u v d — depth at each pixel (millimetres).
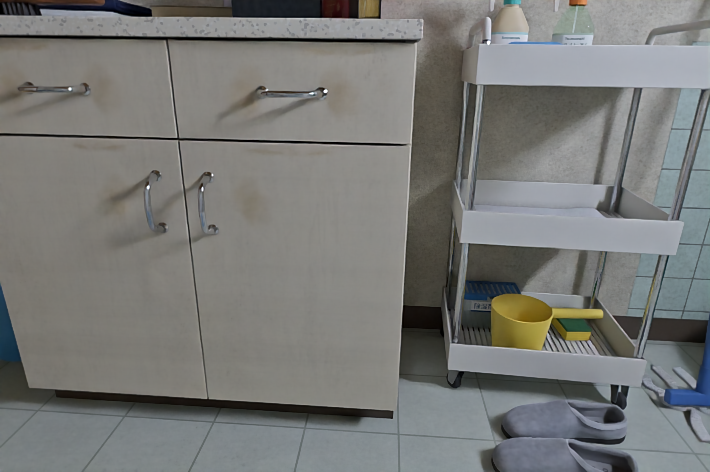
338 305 844
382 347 867
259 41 701
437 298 1308
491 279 1276
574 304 1253
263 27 683
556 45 796
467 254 951
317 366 892
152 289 861
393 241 794
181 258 835
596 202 1155
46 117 765
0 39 728
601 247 903
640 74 794
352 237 797
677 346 1274
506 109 1123
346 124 733
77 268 858
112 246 837
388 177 757
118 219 818
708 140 1111
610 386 1108
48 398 1039
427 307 1318
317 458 891
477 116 857
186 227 814
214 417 991
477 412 1017
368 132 735
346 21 672
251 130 747
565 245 911
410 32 671
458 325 1007
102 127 764
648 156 1135
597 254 1230
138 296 868
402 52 691
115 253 841
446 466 878
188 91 734
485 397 1064
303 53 702
